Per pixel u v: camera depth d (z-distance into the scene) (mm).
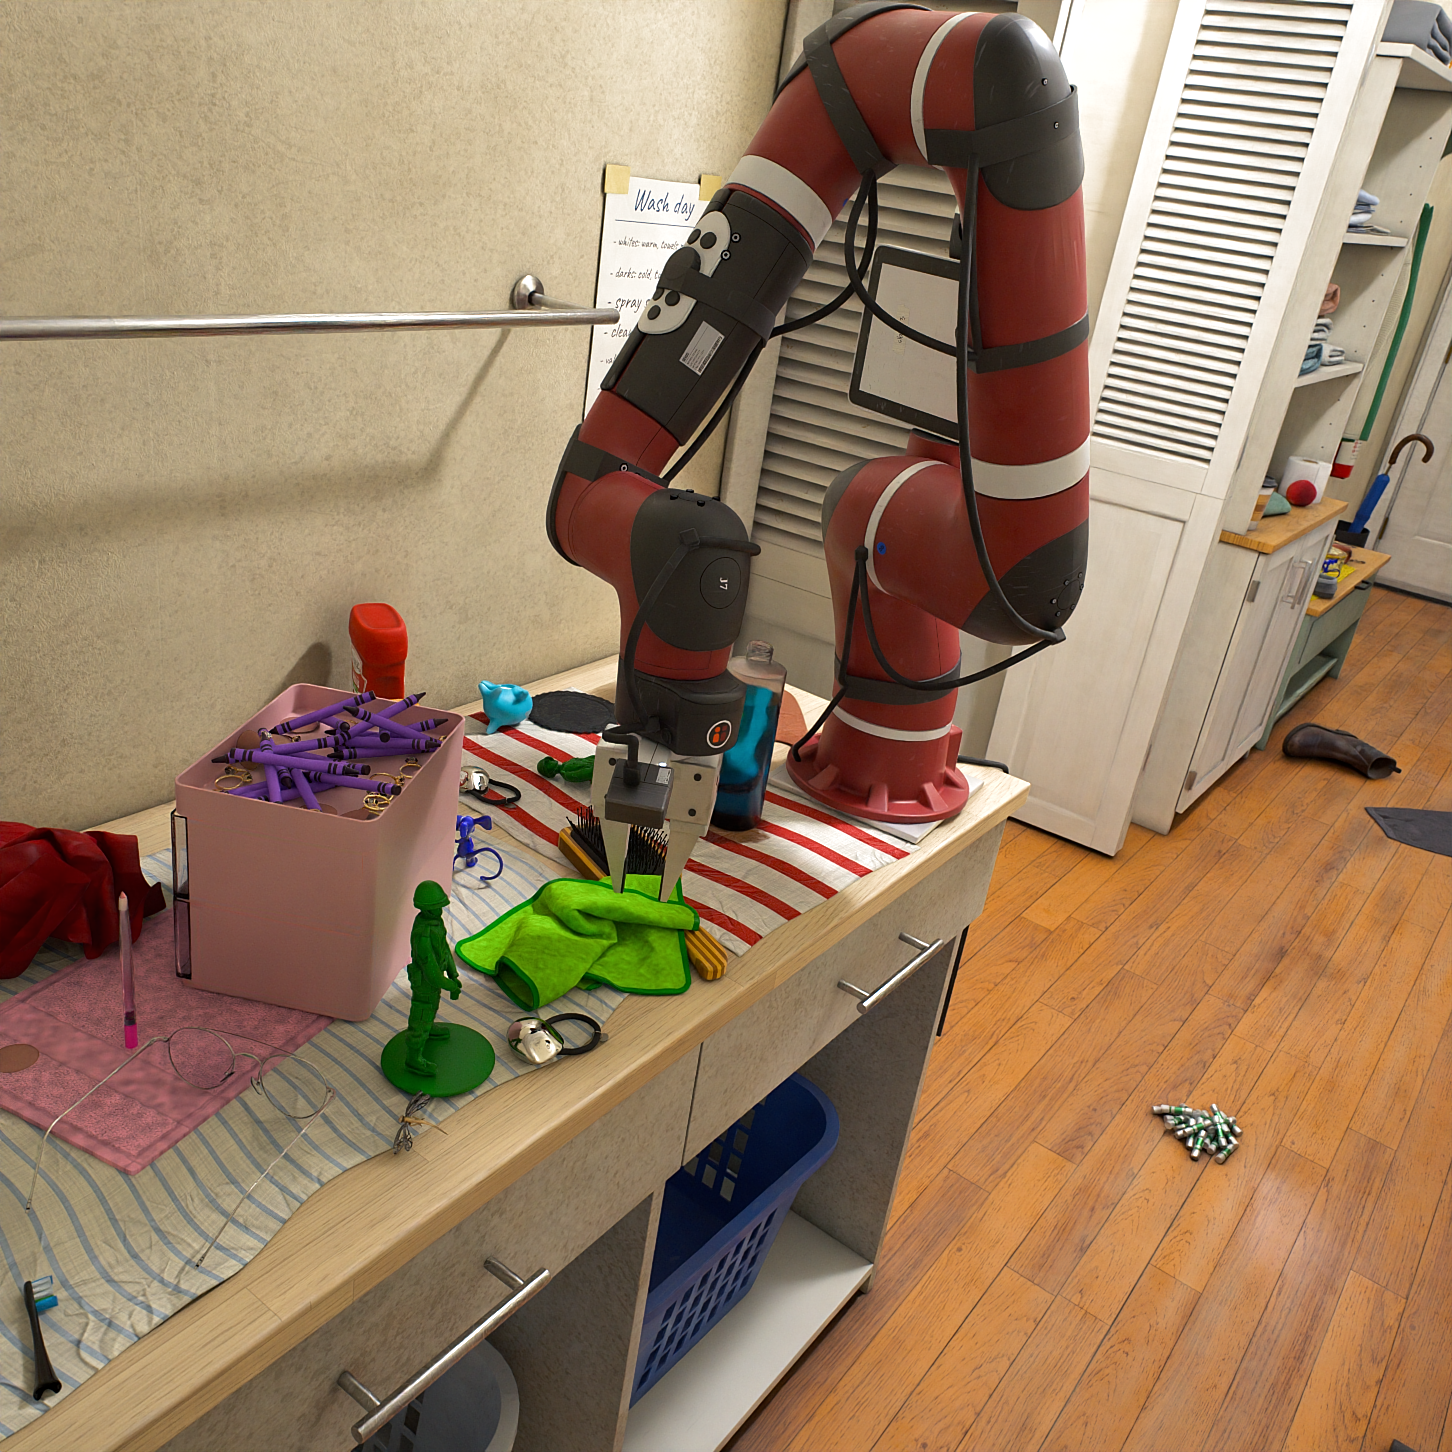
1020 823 3373
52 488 1060
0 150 947
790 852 1332
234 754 966
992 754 3345
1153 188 2777
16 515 1045
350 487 1299
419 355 1311
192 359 1117
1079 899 3060
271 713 1071
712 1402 1658
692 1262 1506
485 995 1052
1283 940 3027
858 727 1412
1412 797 3897
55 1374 705
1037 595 1138
